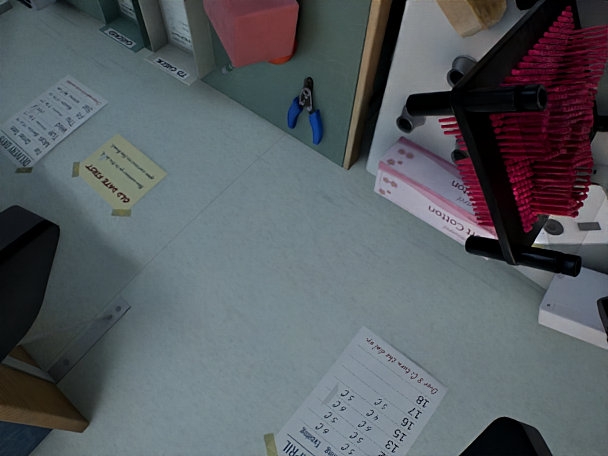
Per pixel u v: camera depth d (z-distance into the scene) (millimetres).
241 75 717
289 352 589
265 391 562
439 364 591
